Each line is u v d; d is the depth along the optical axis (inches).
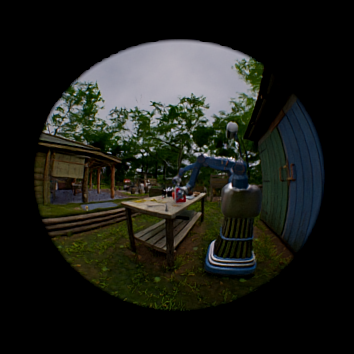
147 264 27.68
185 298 12.34
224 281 17.32
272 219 41.80
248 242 22.07
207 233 56.98
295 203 23.53
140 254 33.73
